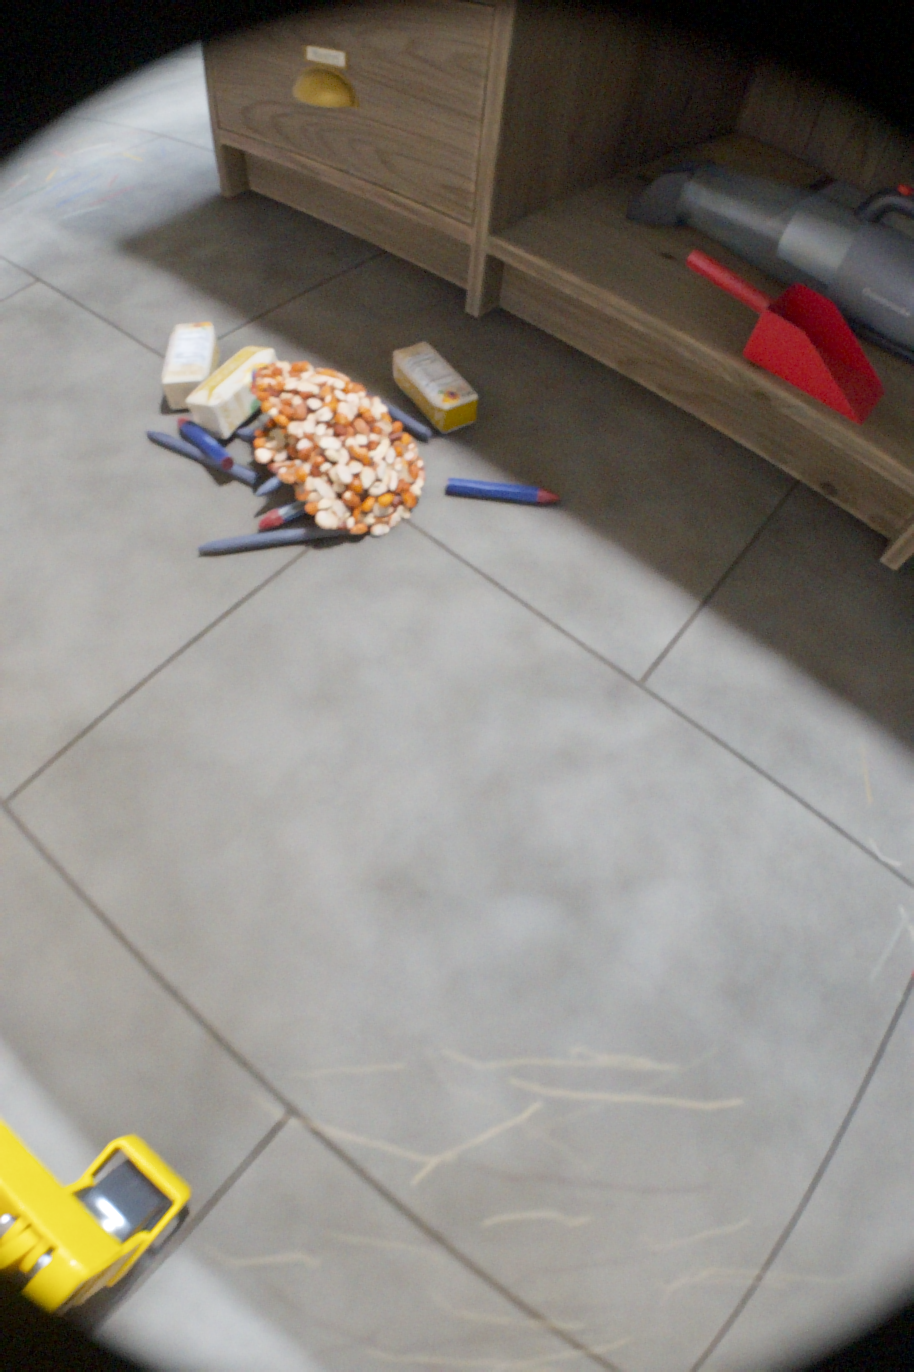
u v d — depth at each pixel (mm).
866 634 575
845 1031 421
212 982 400
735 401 643
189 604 520
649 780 490
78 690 478
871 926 455
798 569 601
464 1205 358
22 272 719
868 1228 363
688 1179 373
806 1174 378
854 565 612
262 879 431
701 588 578
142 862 428
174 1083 371
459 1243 348
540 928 435
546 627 543
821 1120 394
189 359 594
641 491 625
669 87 686
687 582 580
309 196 788
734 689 534
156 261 738
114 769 454
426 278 758
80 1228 236
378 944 420
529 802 473
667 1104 393
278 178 794
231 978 402
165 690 485
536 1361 321
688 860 465
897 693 550
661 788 488
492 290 713
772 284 657
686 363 648
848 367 594
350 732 484
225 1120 366
